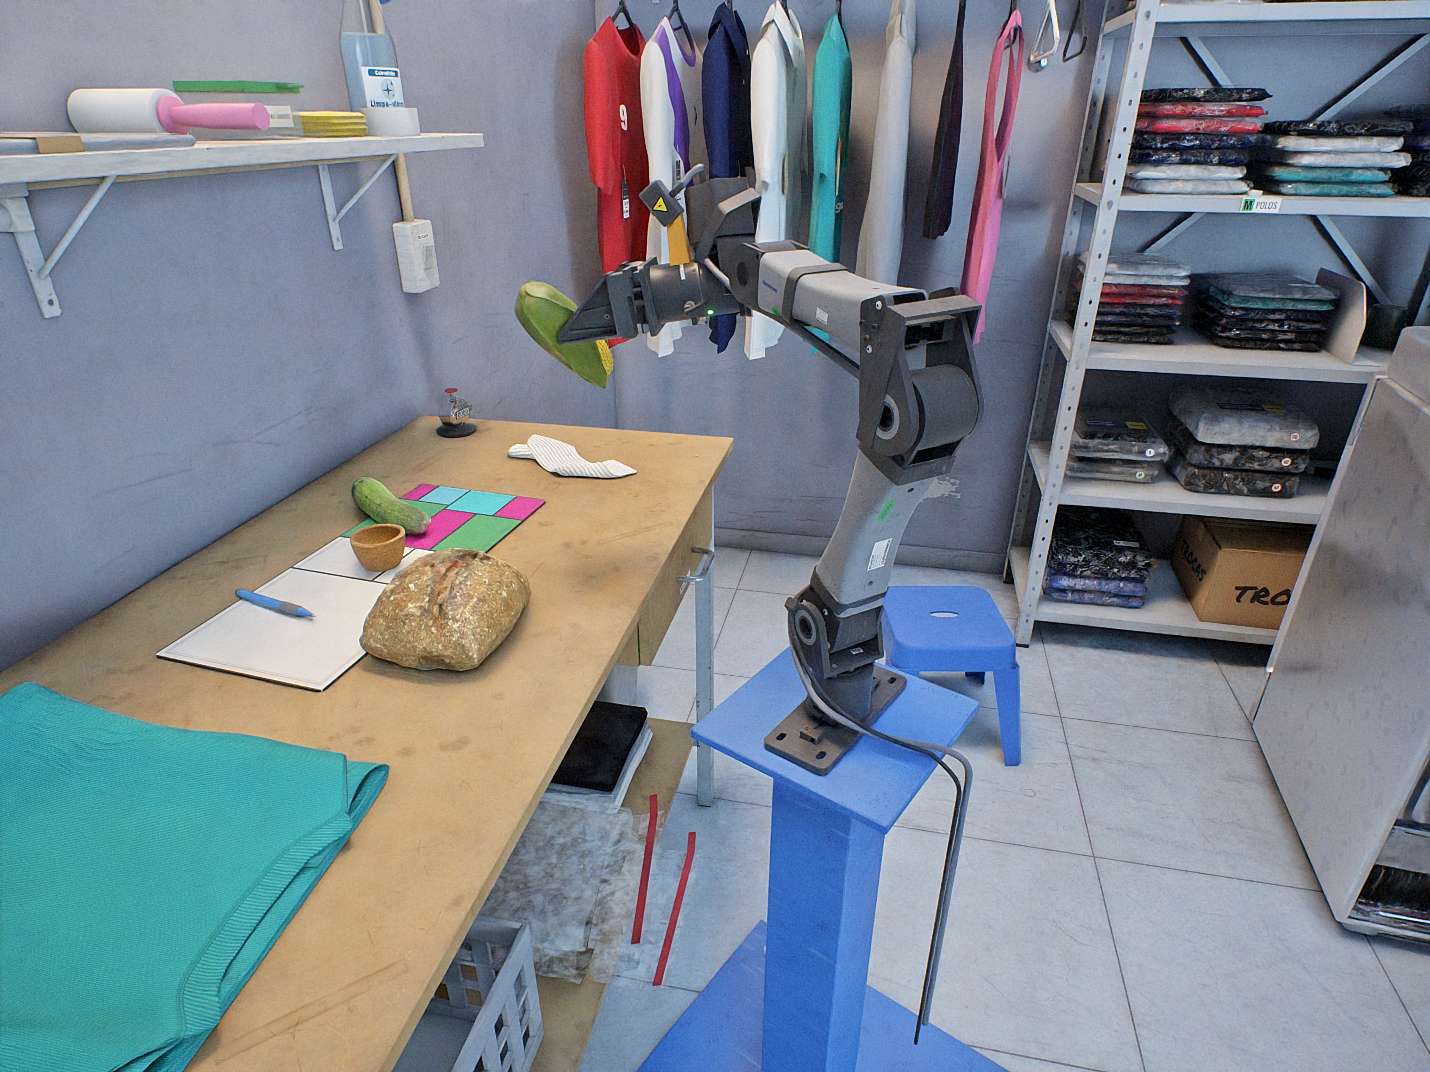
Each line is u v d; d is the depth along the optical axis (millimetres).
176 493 1065
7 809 654
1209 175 1842
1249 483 2107
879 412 677
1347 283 1969
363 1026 528
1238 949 1508
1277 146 1828
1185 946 1514
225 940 572
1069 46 2079
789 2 2159
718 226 861
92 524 955
